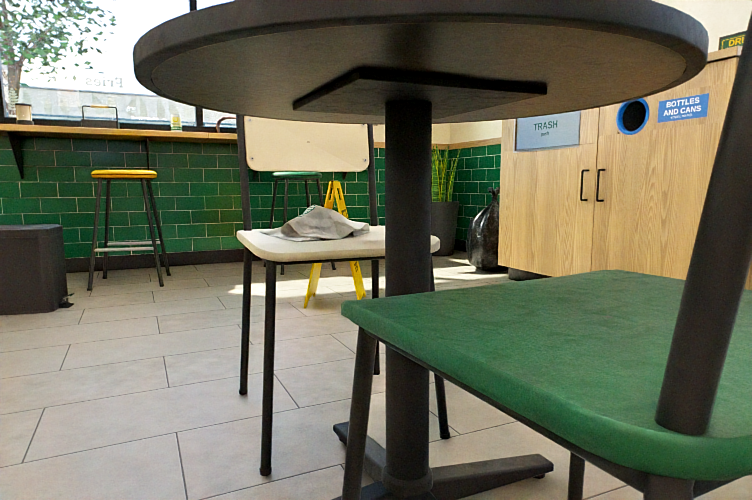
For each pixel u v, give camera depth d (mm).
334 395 1433
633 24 478
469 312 502
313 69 636
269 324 1037
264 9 464
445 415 1184
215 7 488
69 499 977
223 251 3858
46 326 2162
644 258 2222
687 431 248
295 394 1442
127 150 3520
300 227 1198
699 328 237
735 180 219
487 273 3364
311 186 4085
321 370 1626
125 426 1263
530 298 570
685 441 246
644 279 652
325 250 1049
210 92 794
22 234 2327
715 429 255
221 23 486
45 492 1001
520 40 514
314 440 1184
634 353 385
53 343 1930
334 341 1924
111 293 2805
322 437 1198
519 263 2946
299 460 1100
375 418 1292
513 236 2979
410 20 449
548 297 576
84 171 3430
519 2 439
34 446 1175
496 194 3457
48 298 2389
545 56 580
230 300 2616
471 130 4272
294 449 1145
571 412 278
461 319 470
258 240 1121
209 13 492
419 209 820
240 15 475
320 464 1084
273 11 460
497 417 1296
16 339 1985
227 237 3859
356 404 575
